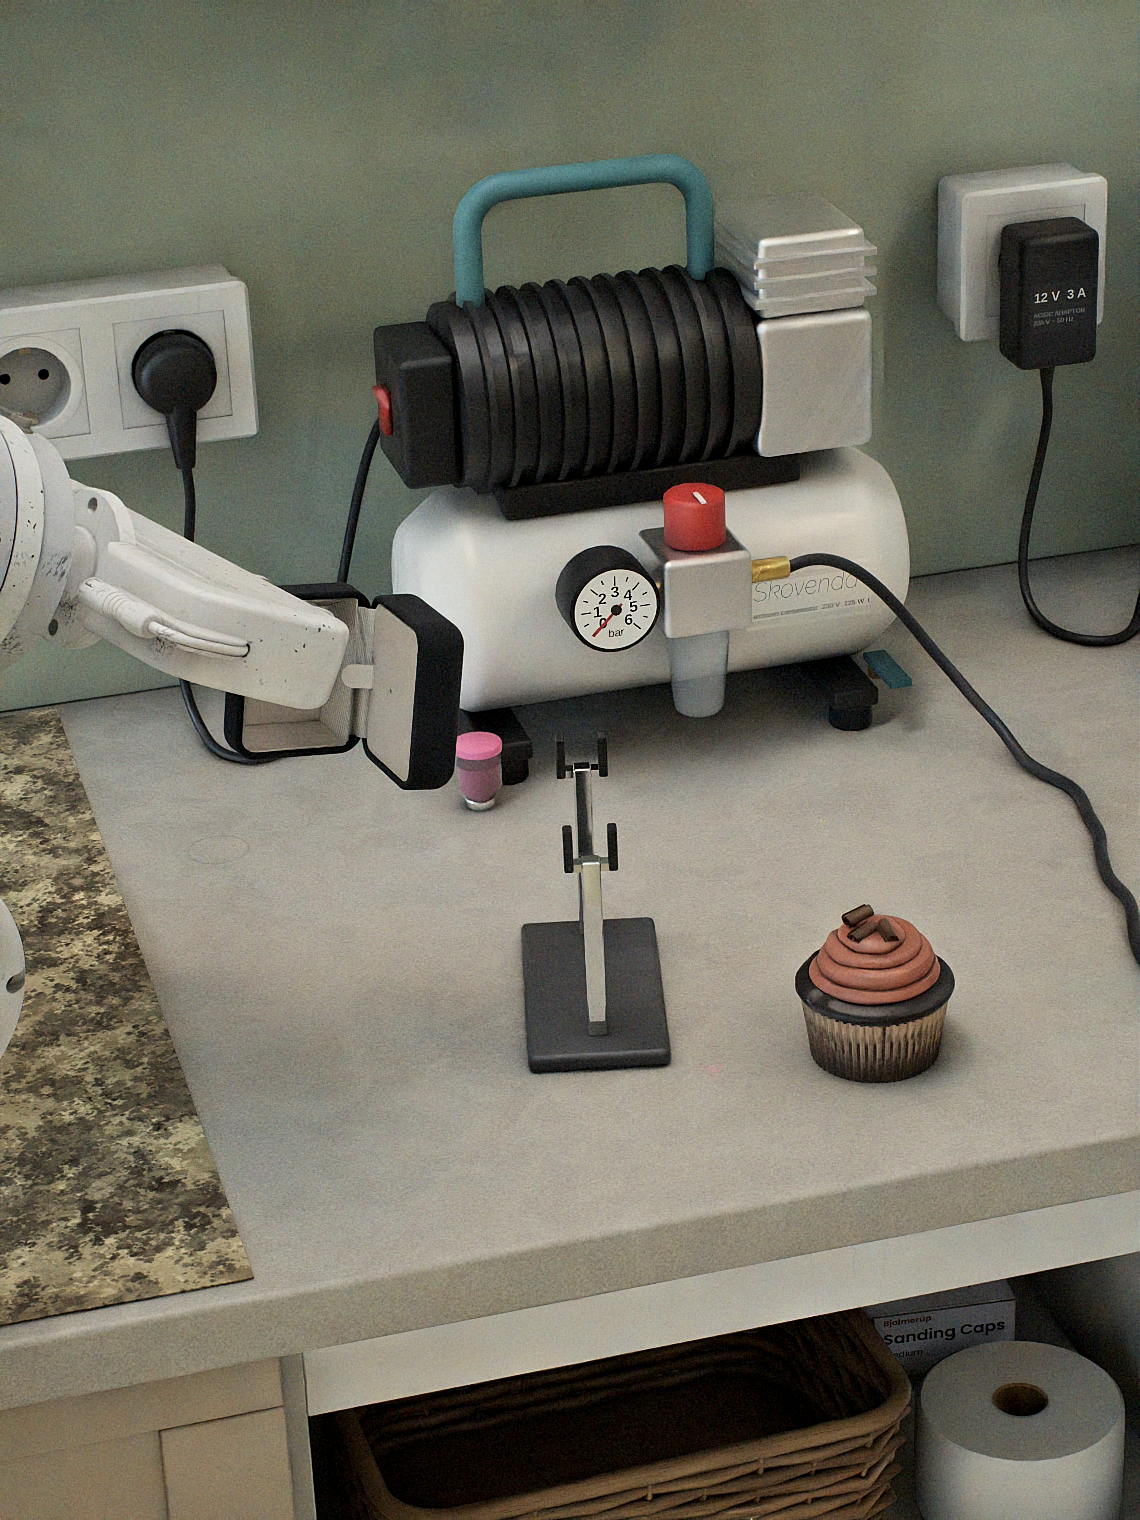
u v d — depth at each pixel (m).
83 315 1.654
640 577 1.602
